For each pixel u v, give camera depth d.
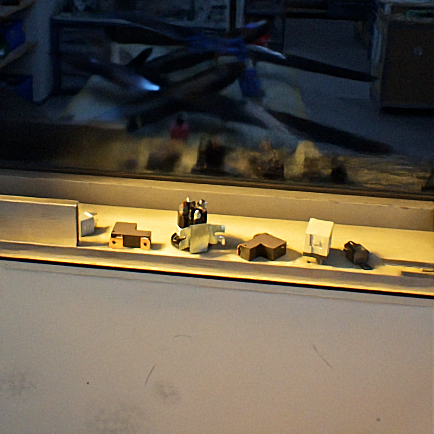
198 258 1.030
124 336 1.082
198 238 1.077
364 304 1.015
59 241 1.094
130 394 1.112
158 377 1.096
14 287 1.082
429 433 1.064
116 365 1.100
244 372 1.074
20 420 1.155
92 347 1.096
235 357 1.068
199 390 1.094
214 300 1.044
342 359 1.046
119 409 1.123
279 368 1.064
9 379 1.134
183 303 1.053
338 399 1.067
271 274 1.022
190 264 1.034
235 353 1.066
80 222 1.118
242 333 1.055
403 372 1.039
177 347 1.076
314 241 1.049
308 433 1.091
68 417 1.141
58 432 1.152
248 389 1.082
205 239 1.081
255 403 1.087
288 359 1.057
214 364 1.076
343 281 1.011
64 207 1.076
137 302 1.062
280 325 1.042
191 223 1.082
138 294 1.058
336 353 1.044
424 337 1.018
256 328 1.049
